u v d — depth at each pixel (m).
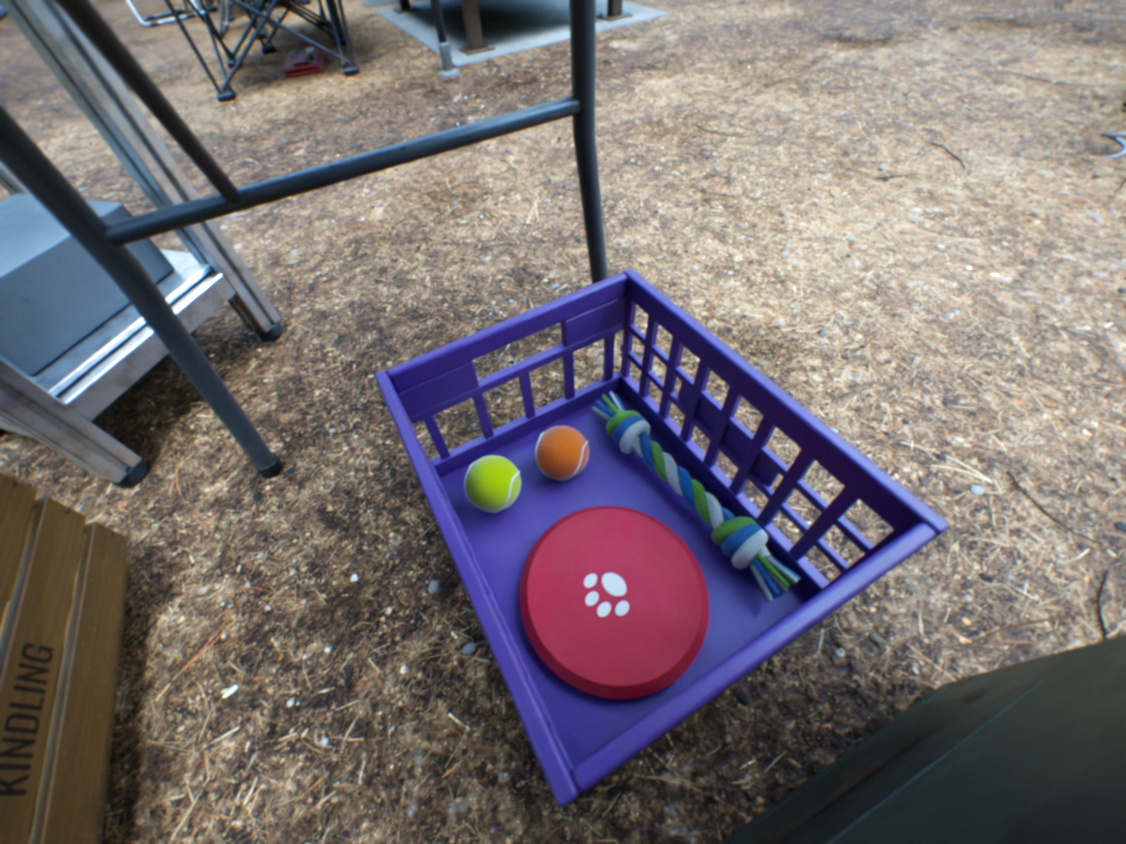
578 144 0.497
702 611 0.436
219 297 0.687
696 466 0.543
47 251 0.542
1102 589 0.443
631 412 0.560
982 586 0.456
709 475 0.525
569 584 0.460
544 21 2.059
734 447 0.472
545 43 1.832
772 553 0.479
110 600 0.465
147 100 0.280
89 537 0.477
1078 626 0.428
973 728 0.264
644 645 0.420
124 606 0.517
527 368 0.519
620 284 0.500
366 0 2.731
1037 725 0.224
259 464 0.593
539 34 1.924
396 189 1.127
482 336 0.457
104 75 0.511
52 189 0.335
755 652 0.263
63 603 0.415
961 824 0.183
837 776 0.333
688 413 0.512
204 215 0.388
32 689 0.359
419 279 0.874
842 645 0.435
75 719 0.381
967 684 0.357
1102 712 0.199
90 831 0.356
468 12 1.746
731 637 0.437
